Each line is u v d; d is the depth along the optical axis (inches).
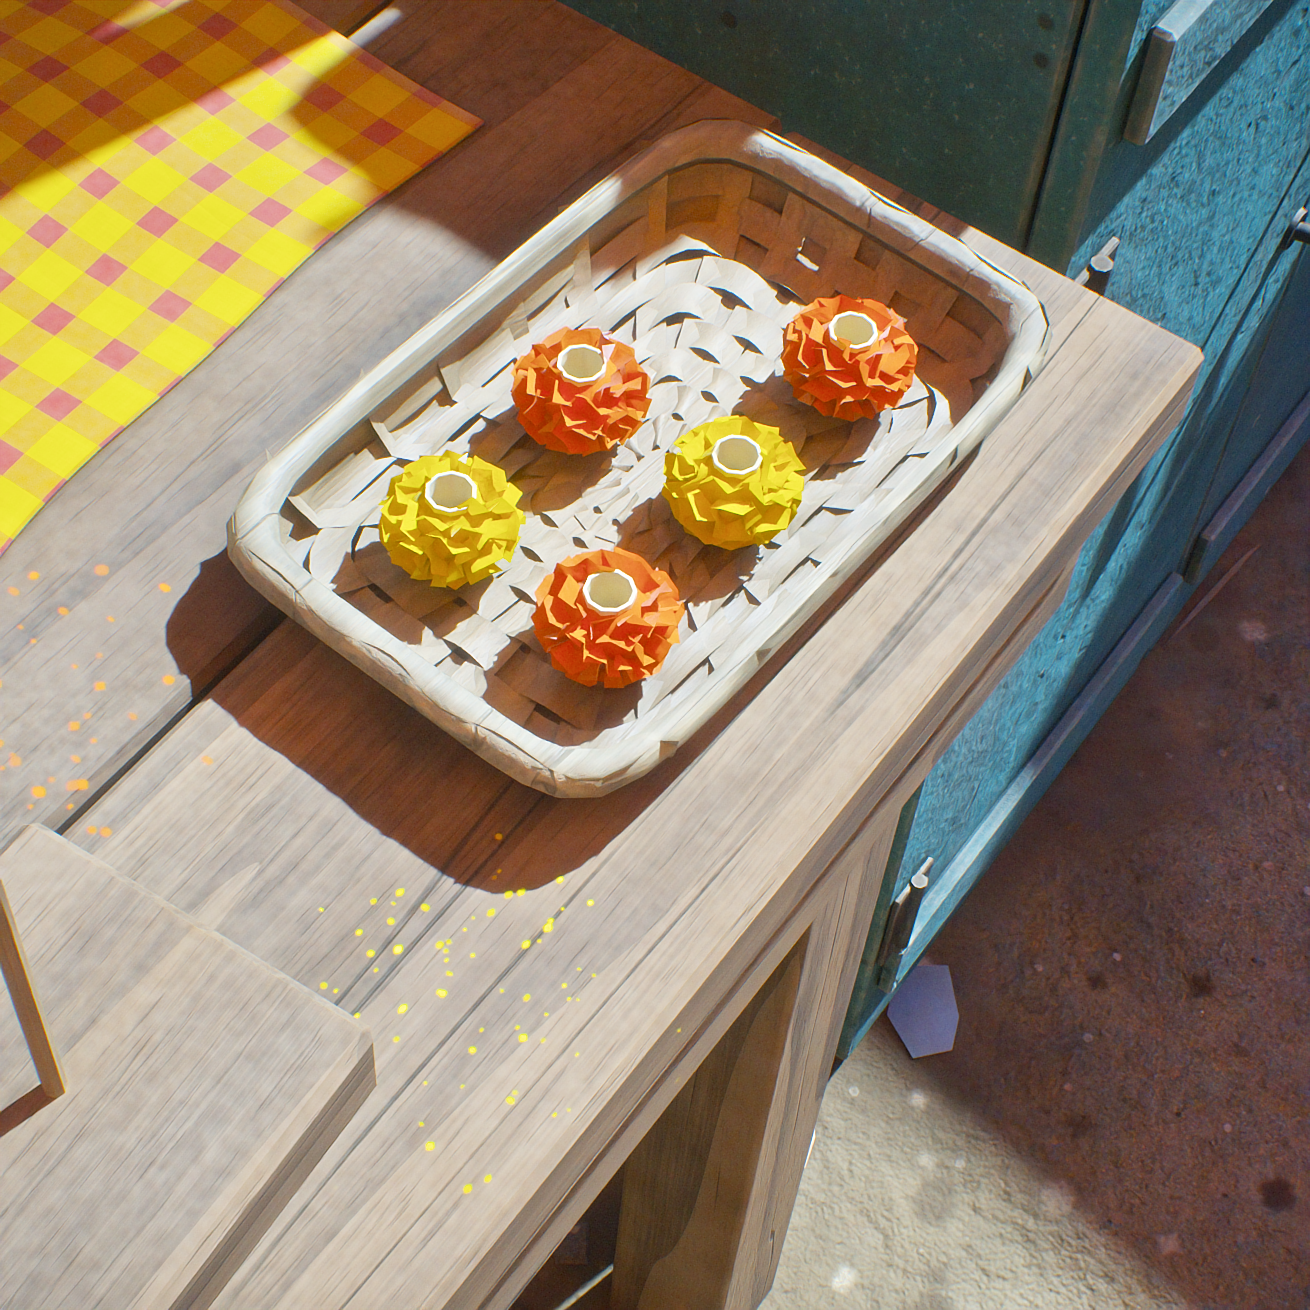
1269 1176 55.96
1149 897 60.15
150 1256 21.23
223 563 27.17
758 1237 47.82
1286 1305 54.17
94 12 32.34
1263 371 54.75
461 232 30.39
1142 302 40.10
